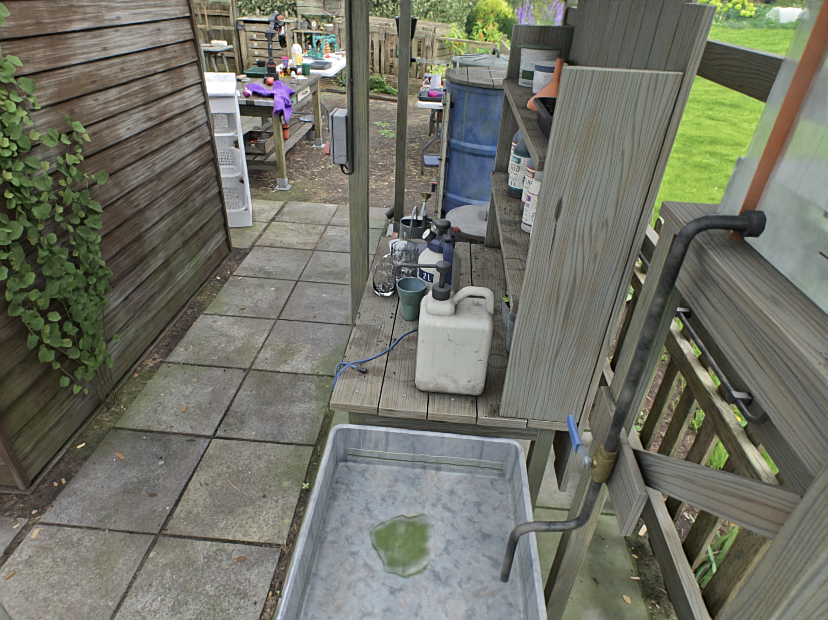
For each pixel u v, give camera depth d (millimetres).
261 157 5027
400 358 1478
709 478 634
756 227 619
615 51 1237
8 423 1951
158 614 1700
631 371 761
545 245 1040
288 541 1935
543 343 1166
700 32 825
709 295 655
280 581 1807
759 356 547
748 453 1350
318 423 2441
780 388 512
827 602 464
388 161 5955
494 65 3038
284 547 1914
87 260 2215
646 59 1034
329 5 10024
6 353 1916
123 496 2068
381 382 1387
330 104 8463
